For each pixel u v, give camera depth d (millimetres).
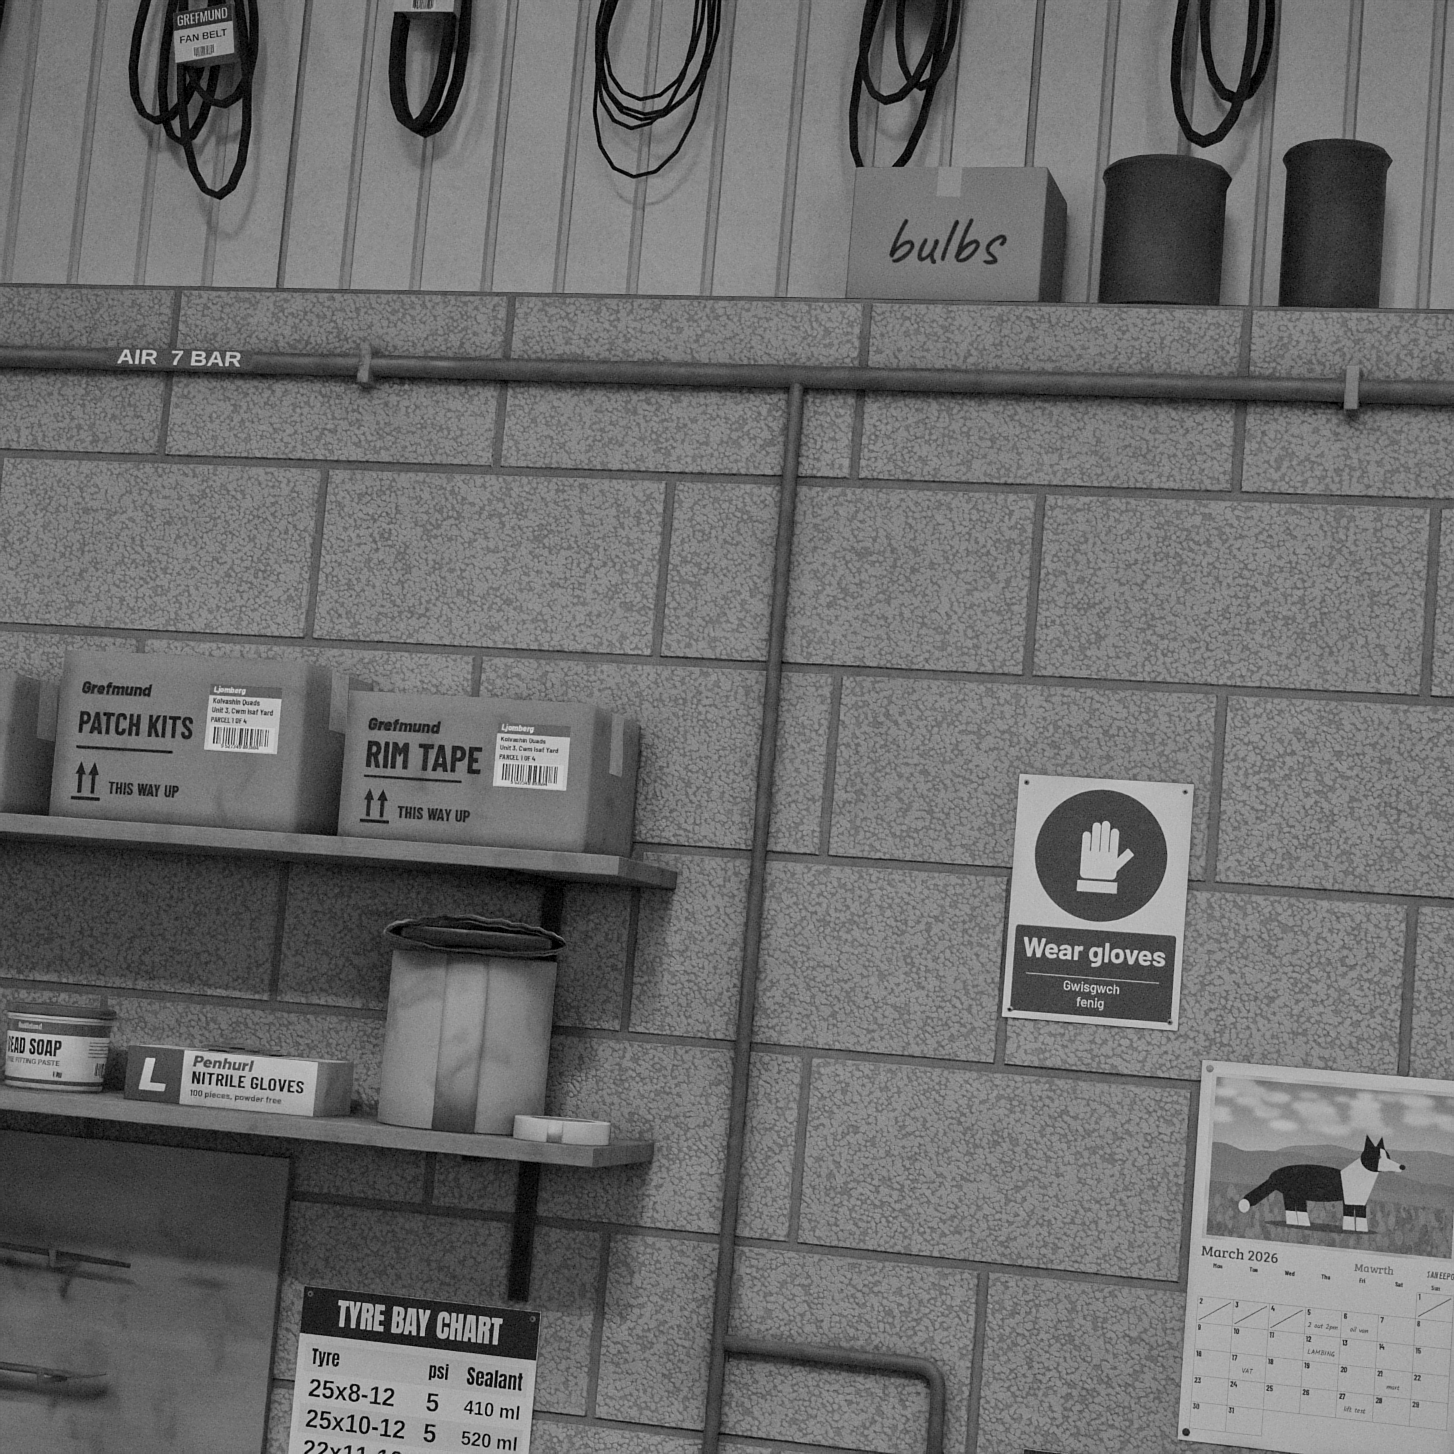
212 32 3765
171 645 3557
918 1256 3242
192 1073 3288
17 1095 3266
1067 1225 3202
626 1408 3299
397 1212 3396
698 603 3395
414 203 3764
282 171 3817
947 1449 3204
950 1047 3259
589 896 3384
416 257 3760
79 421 3626
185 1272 3435
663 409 3436
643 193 3692
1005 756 3283
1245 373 3272
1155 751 3242
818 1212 3273
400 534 3500
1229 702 3228
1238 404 3269
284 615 3524
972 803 3286
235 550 3551
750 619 3377
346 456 3530
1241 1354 3137
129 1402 3433
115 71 3897
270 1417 3404
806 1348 3238
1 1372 3478
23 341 3659
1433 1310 3093
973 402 3343
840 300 3401
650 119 3647
